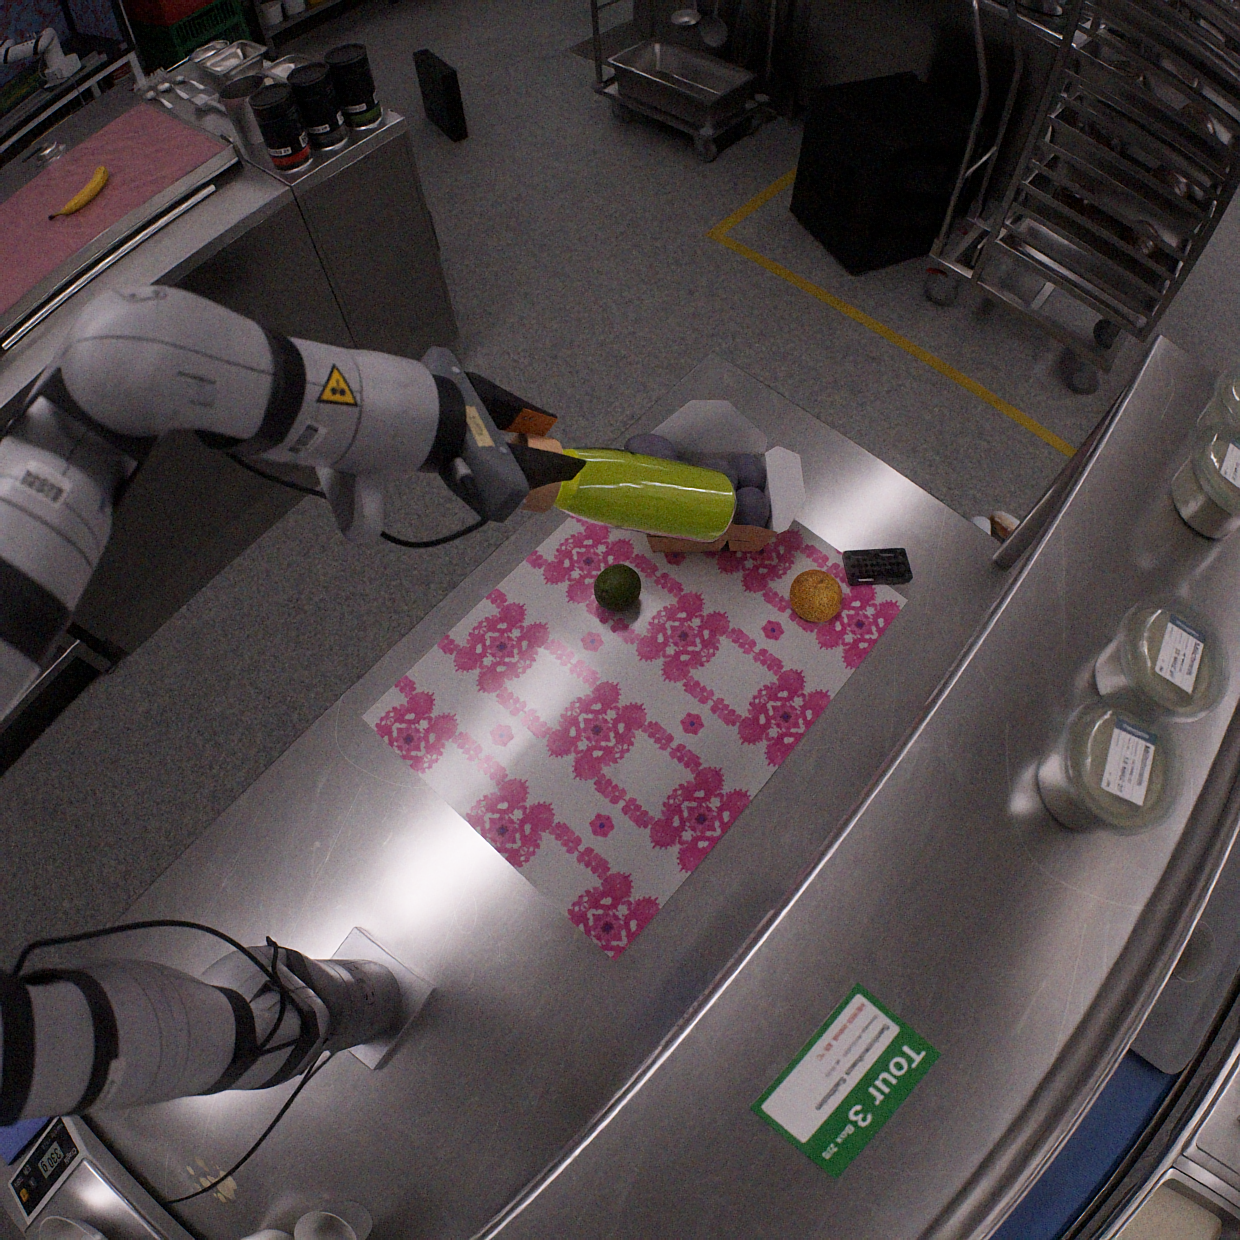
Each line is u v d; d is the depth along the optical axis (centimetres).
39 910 168.3
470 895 89.2
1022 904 45.2
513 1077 79.9
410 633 104.4
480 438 47.7
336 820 93.3
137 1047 32.7
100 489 33.6
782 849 90.9
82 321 28.9
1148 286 188.6
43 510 27.3
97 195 145.2
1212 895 88.0
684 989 84.1
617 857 90.7
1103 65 149.9
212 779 184.9
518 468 48.5
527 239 269.3
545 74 324.1
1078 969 43.0
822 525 110.6
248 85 154.1
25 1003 24.9
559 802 93.8
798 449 116.6
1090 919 44.4
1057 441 226.6
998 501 217.0
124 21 220.8
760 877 89.6
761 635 103.0
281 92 139.5
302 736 98.1
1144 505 58.2
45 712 192.7
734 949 86.0
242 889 89.3
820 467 115.1
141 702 194.1
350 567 211.1
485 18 355.8
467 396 50.2
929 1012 42.6
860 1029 42.2
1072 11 142.1
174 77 180.7
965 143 219.7
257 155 157.2
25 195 150.1
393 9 368.6
